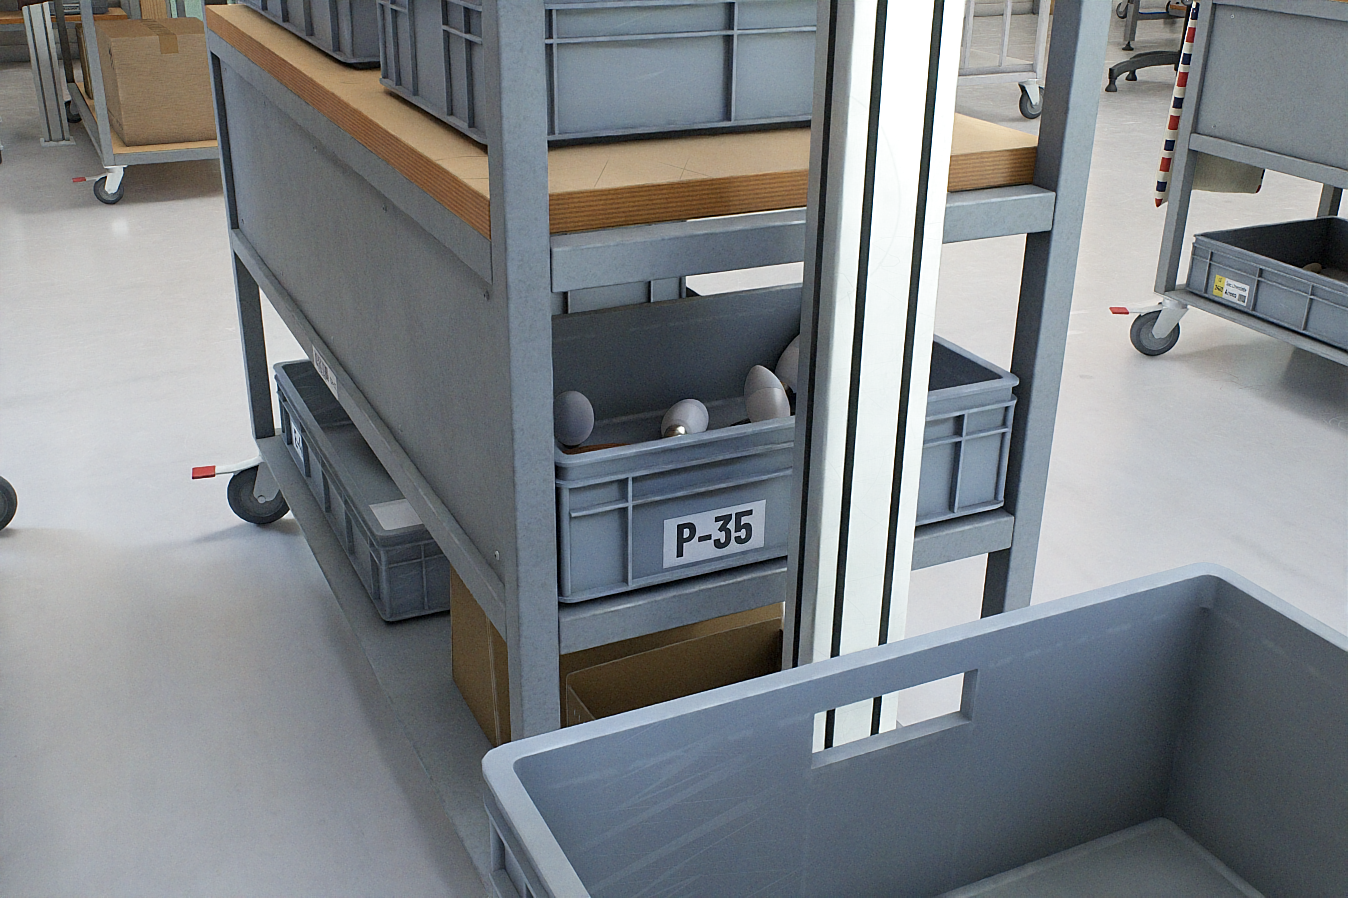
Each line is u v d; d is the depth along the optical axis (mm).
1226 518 2188
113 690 1707
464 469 1078
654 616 1024
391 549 1545
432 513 1149
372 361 1310
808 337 897
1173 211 2757
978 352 2880
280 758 1587
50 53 4535
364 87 1253
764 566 1065
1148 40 7478
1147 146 4863
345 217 1313
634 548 1009
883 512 946
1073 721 703
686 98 1050
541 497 942
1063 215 1052
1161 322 2832
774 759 619
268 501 2098
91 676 1734
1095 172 4468
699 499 1018
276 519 2117
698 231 921
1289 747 679
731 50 1047
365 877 1409
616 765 580
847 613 967
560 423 1159
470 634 1384
